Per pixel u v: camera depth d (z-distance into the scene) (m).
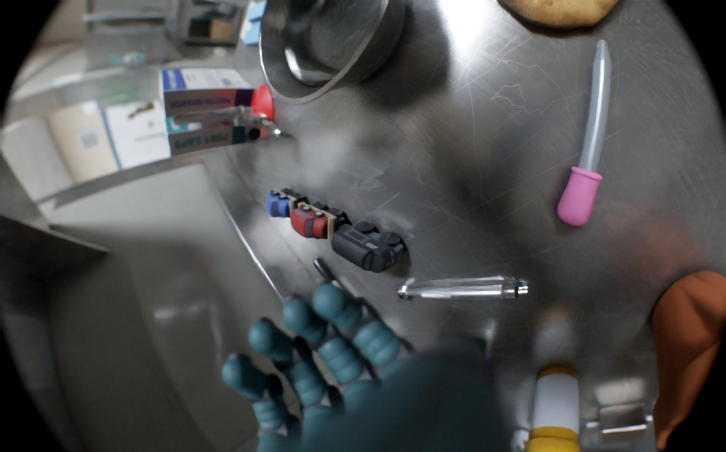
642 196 0.057
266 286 0.311
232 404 0.176
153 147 2.462
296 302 0.072
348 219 0.233
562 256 0.104
